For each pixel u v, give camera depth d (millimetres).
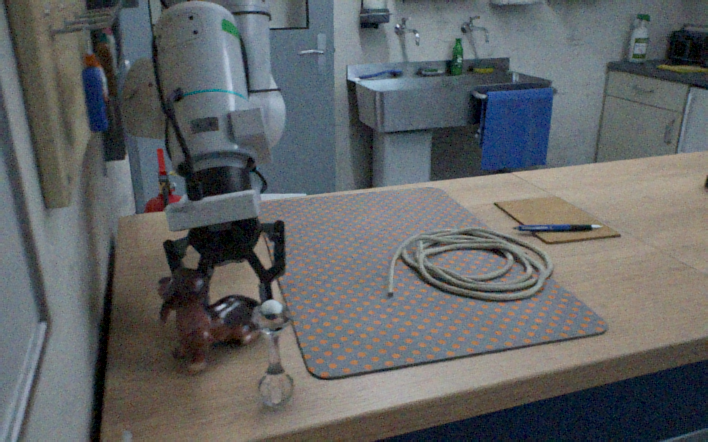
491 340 654
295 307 720
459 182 1173
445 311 711
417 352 633
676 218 996
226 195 612
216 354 635
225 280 791
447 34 3330
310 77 2912
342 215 1001
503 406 602
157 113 737
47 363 410
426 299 738
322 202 1059
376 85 3166
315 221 976
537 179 1191
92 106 492
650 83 3439
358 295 747
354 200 1069
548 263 824
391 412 557
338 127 3310
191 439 517
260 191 1402
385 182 3263
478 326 680
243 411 551
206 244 659
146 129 748
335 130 3310
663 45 3829
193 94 669
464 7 3308
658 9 3723
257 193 1333
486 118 2972
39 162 451
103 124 500
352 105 3293
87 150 796
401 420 564
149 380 593
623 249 881
